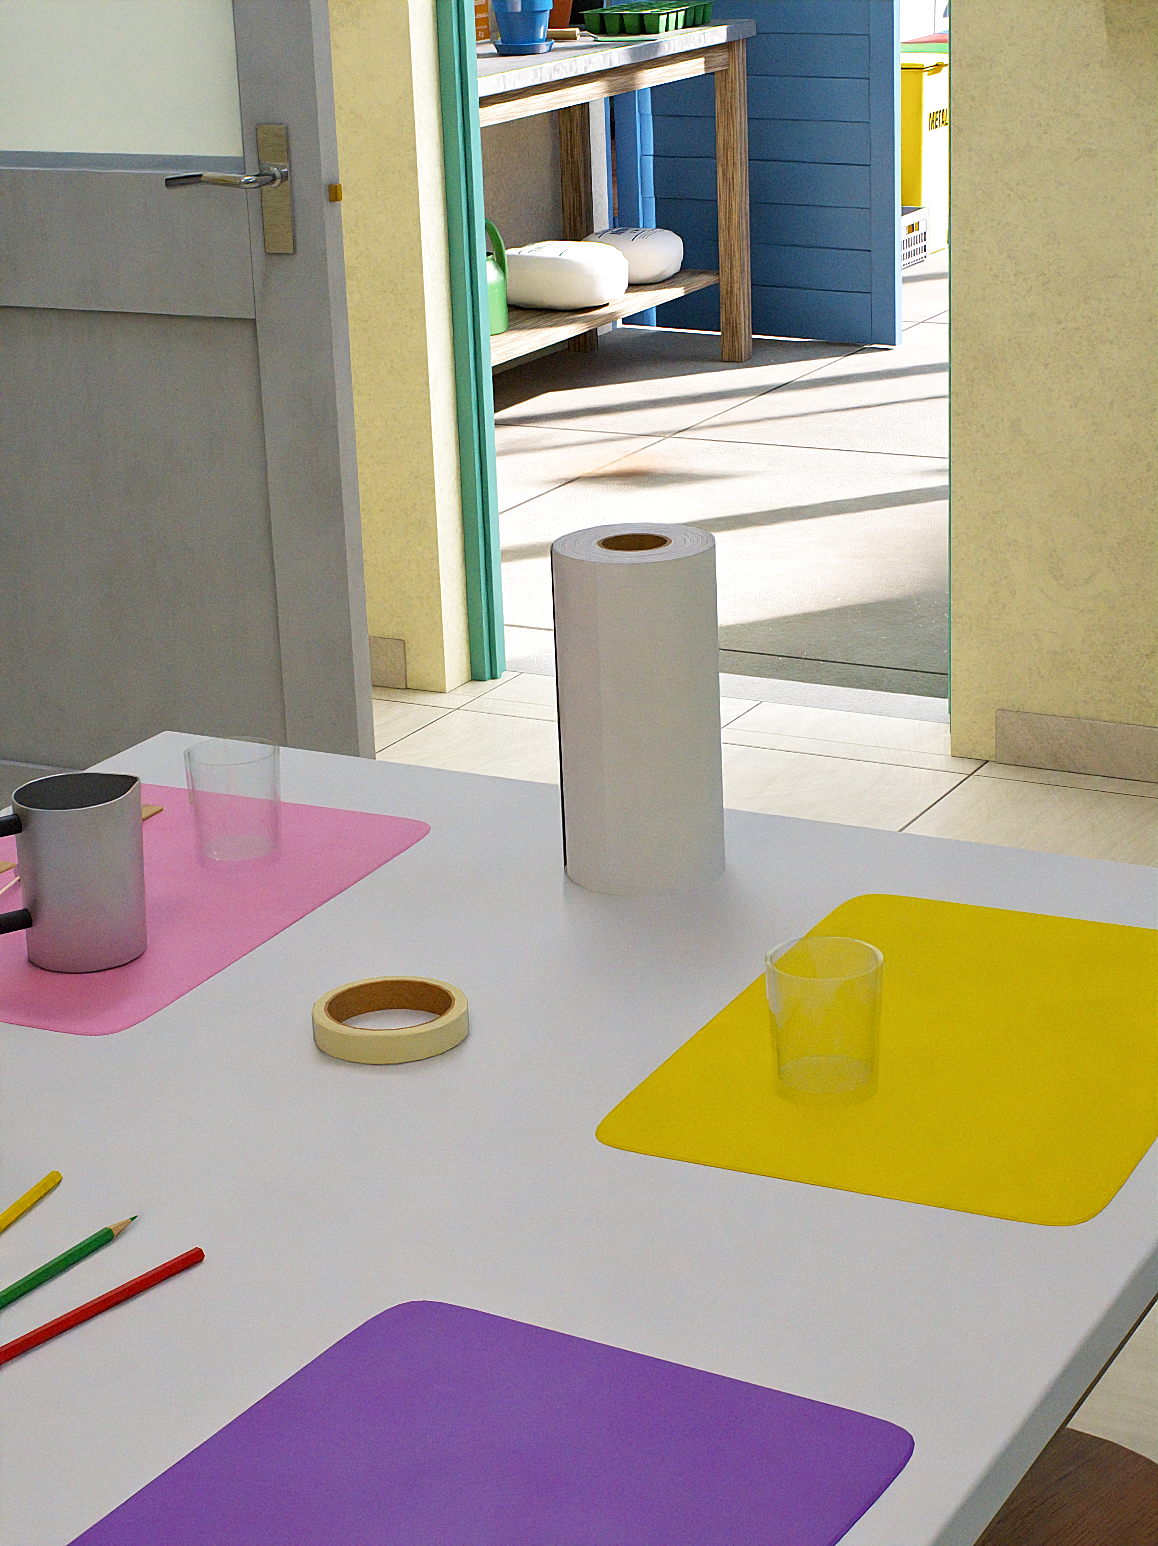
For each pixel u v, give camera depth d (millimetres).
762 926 1891
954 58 4324
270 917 1933
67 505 3859
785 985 1795
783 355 7773
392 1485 1291
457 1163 1588
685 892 1952
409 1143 1613
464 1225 1520
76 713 3955
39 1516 1281
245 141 3563
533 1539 1248
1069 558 4470
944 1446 1307
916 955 1832
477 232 4901
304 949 1883
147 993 1821
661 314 8141
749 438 6854
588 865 1958
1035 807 4421
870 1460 1295
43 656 3951
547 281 7174
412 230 4836
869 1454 1300
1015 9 4261
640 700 1907
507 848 2043
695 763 1933
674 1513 1262
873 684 5029
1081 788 4497
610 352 7901
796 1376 1367
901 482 6391
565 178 7783
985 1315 1414
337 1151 1607
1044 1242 1480
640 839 1937
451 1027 1725
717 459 6664
